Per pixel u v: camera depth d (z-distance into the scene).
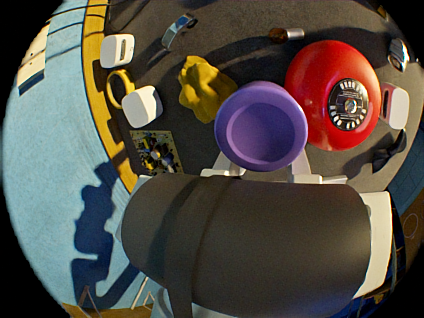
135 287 0.406
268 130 0.059
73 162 0.197
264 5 0.093
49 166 0.124
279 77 0.152
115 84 0.223
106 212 0.316
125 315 0.191
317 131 0.129
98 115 0.234
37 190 0.082
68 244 0.142
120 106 0.234
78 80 0.156
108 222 0.321
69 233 0.159
